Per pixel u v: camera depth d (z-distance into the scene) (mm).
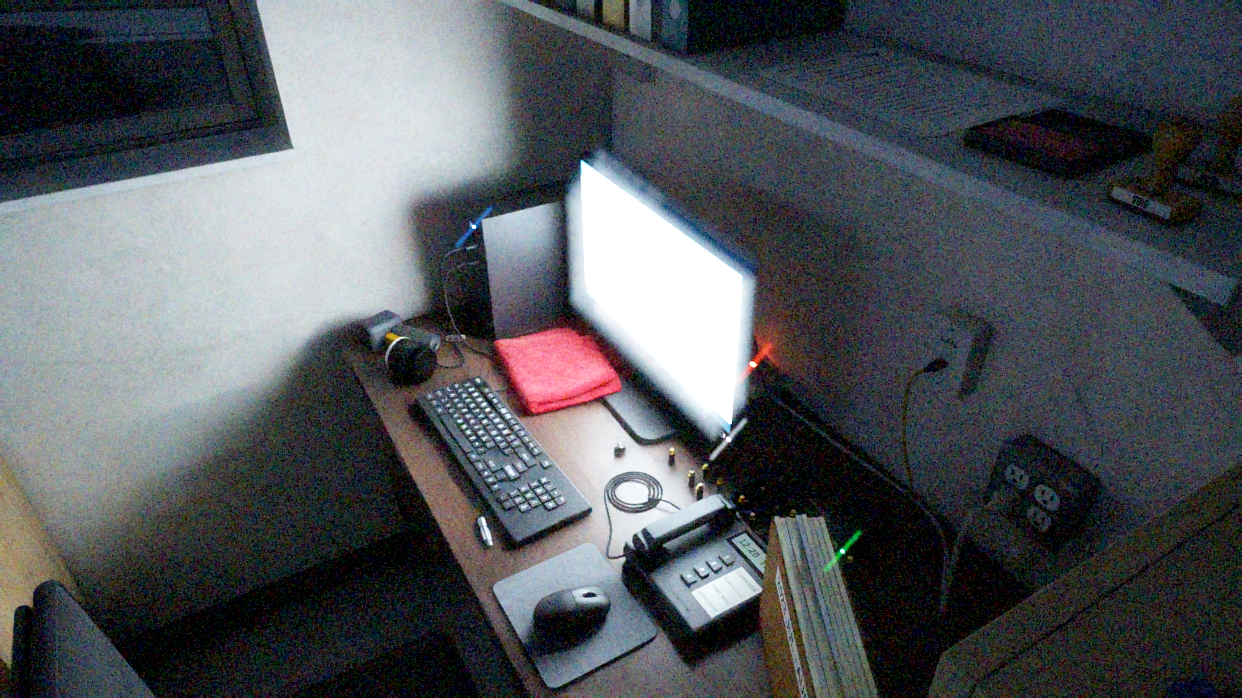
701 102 1539
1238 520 503
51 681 897
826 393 1469
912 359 1256
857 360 1369
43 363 1496
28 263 1406
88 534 1703
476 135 1713
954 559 1077
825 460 1410
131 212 1449
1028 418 1099
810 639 865
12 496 1510
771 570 1027
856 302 1329
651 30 1116
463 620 2028
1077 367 1012
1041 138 746
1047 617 445
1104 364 979
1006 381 1113
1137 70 848
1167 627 439
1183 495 941
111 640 1856
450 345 1727
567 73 1750
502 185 1801
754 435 1468
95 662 1000
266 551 1955
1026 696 406
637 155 1810
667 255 1311
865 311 1316
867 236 1262
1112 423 993
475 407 1517
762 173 1442
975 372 1139
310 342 1749
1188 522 502
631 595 1170
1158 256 593
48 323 1468
